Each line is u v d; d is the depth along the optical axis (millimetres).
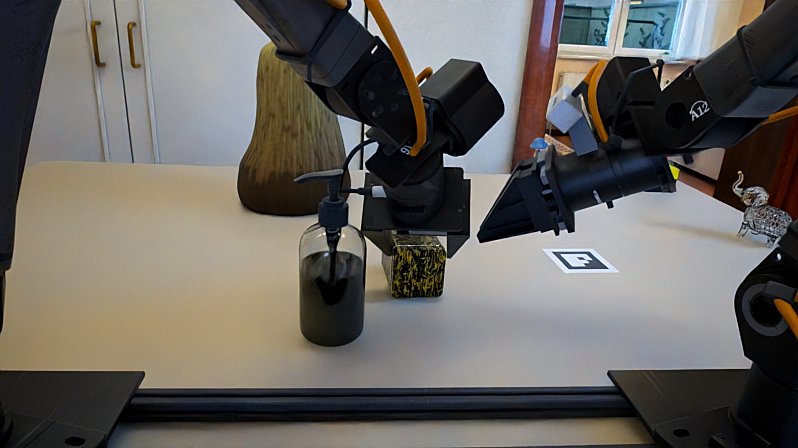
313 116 871
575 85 5793
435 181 480
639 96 515
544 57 1319
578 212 993
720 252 840
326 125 890
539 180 542
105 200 924
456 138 476
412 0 1263
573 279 721
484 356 542
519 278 716
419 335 572
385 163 462
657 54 5890
